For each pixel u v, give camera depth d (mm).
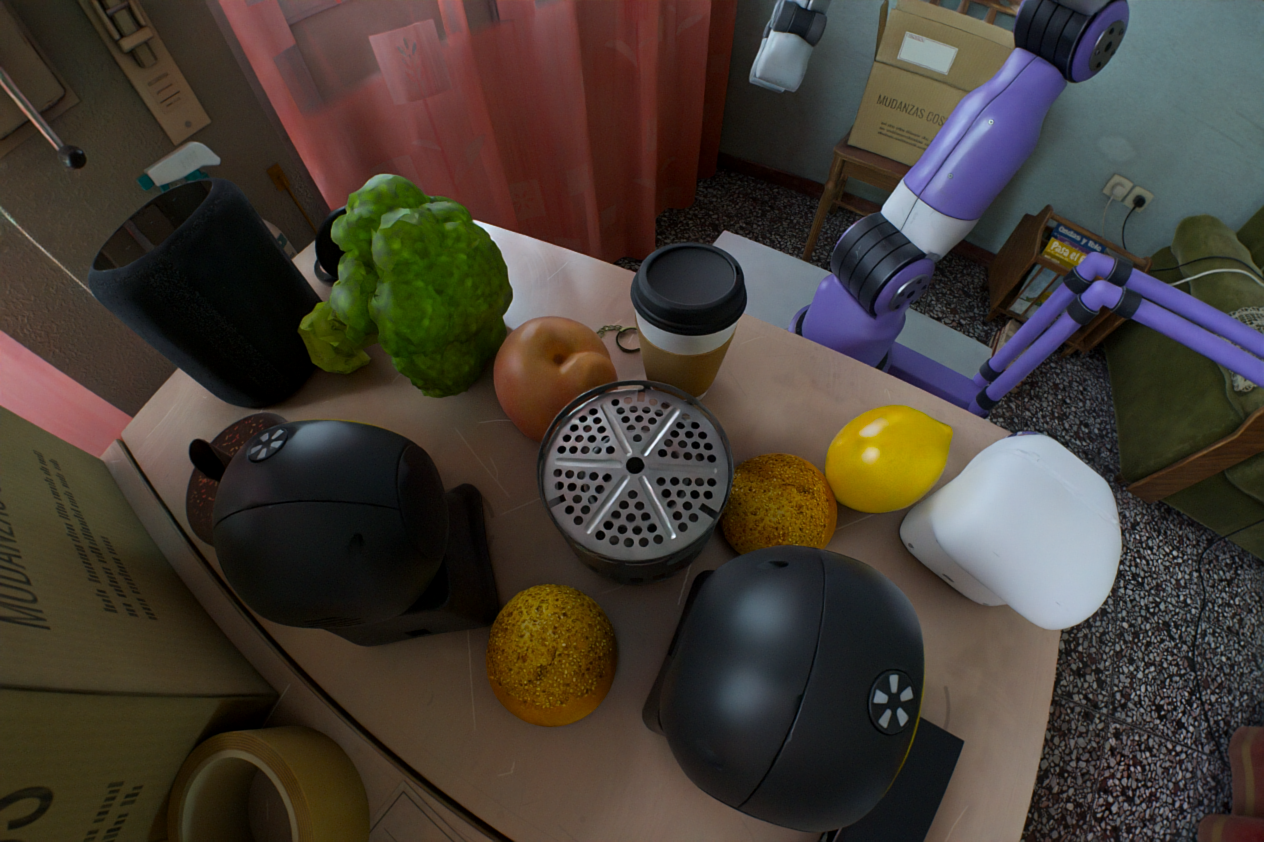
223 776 159
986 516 171
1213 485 815
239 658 207
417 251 220
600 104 974
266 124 469
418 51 448
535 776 198
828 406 317
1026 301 1266
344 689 213
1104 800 658
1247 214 823
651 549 194
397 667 222
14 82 175
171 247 187
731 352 340
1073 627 875
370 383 321
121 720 113
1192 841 560
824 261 1508
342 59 539
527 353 239
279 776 150
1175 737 700
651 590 251
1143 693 770
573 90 731
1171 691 761
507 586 249
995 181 262
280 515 125
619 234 1363
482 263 257
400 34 421
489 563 248
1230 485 779
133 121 318
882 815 167
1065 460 174
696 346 238
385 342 229
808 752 98
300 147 409
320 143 451
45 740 82
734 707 109
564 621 209
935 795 170
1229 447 695
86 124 274
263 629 232
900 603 125
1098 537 155
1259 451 646
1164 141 866
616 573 218
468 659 227
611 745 208
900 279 322
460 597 201
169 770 137
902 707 101
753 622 121
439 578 196
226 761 157
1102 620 877
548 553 260
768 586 130
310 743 180
